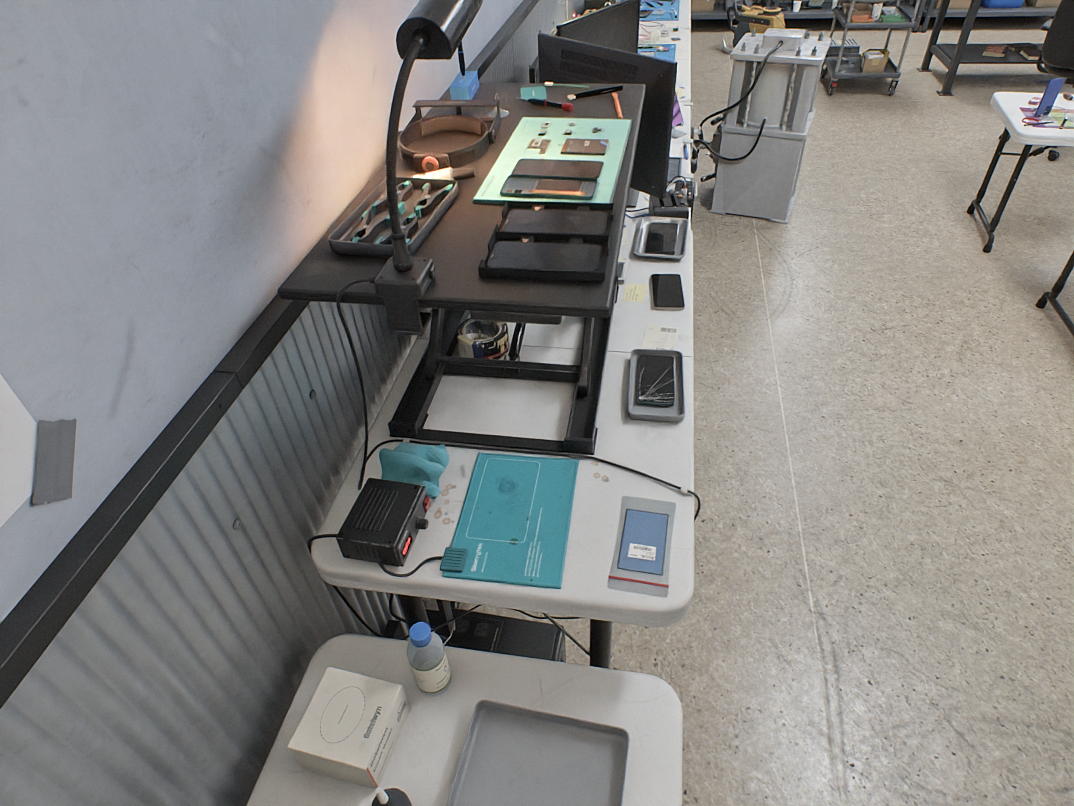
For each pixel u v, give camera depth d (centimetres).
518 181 107.5
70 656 64.9
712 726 173.5
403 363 147.4
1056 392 262.3
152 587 75.8
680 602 95.5
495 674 105.7
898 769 164.0
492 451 119.6
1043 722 170.6
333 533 107.4
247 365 87.7
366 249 92.2
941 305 309.7
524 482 113.2
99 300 67.5
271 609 101.8
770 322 305.6
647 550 102.0
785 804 159.4
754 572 207.4
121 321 70.5
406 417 126.5
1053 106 321.4
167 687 79.3
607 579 98.7
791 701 177.4
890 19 491.2
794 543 214.8
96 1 64.4
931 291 318.6
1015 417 253.0
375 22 125.1
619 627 195.6
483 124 123.3
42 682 62.1
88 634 66.6
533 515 107.8
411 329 87.4
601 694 102.6
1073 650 184.4
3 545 59.3
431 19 83.5
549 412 126.6
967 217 371.5
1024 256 338.4
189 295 80.6
